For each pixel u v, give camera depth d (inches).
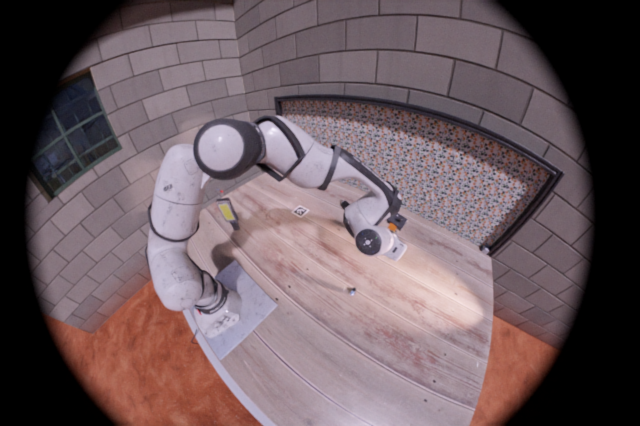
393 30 16.44
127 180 31.92
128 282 39.09
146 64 20.59
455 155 21.79
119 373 17.67
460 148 20.43
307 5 19.55
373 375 13.63
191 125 42.87
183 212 9.71
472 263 23.14
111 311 32.05
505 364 17.18
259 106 52.21
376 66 23.69
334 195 41.25
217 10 23.57
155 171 39.24
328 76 31.24
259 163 12.82
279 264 27.02
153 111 30.20
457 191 24.83
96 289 26.60
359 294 22.41
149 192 39.90
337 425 9.29
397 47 18.52
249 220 35.48
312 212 36.68
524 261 19.19
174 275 9.40
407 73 21.01
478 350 11.84
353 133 34.27
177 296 8.82
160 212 8.68
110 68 13.05
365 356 15.66
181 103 36.12
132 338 28.98
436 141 23.07
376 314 19.81
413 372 12.82
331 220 34.56
